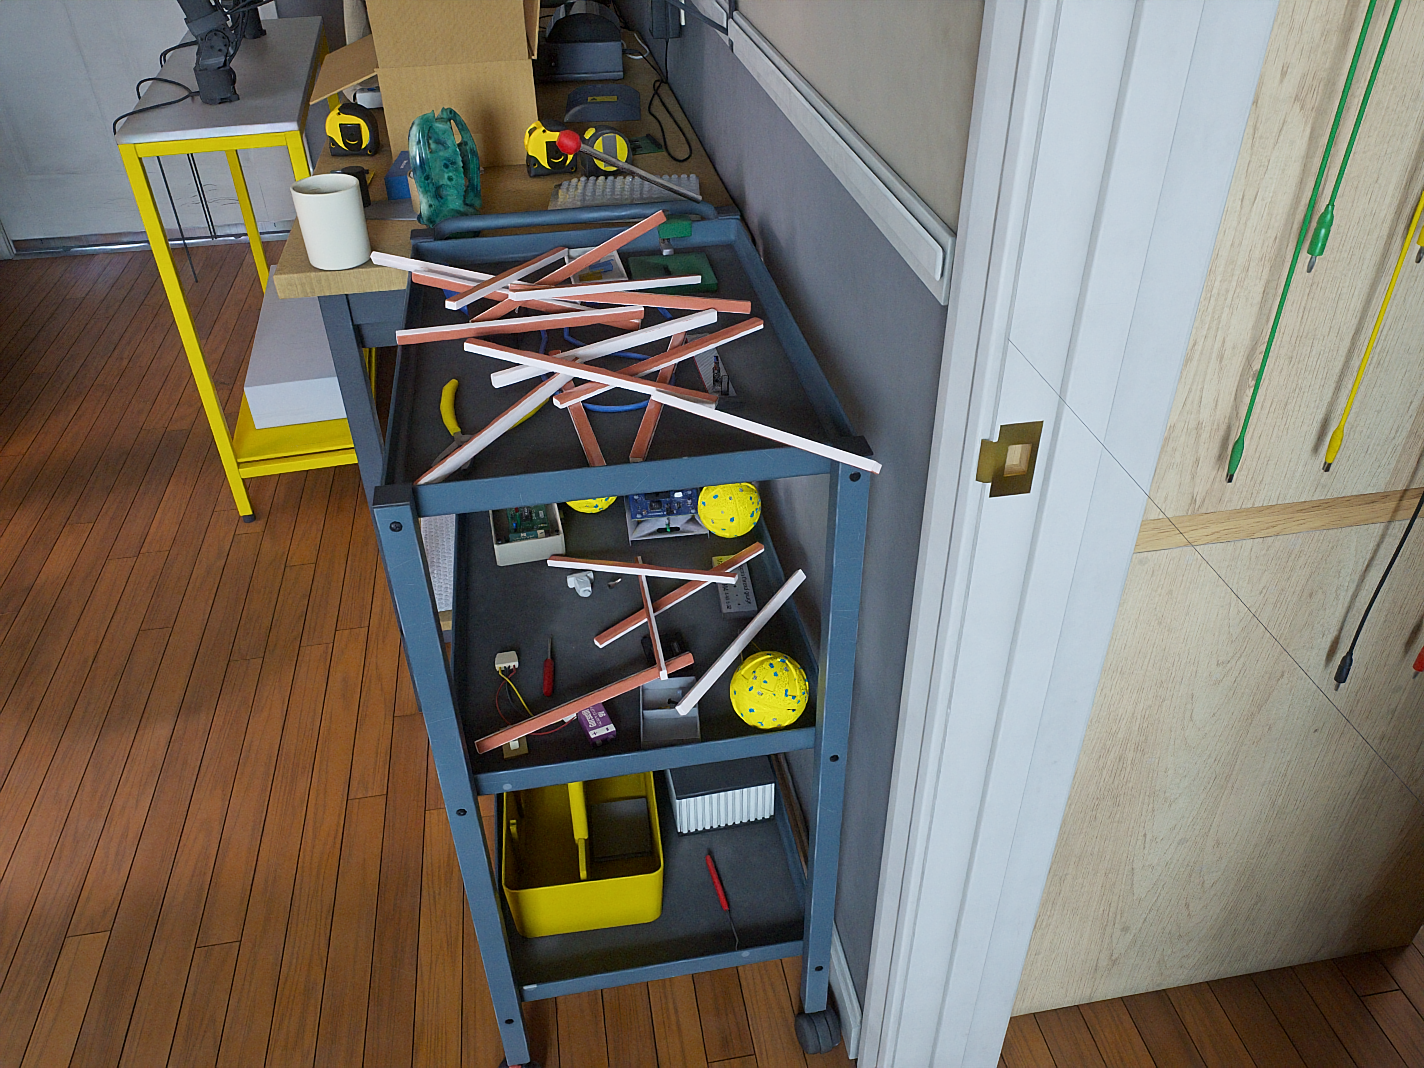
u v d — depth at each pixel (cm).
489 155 165.0
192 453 252.0
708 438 94.7
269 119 188.4
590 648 121.8
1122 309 66.0
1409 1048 134.6
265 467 222.8
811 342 117.5
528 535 135.5
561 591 130.1
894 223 81.5
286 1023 139.2
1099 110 59.7
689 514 139.8
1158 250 65.4
